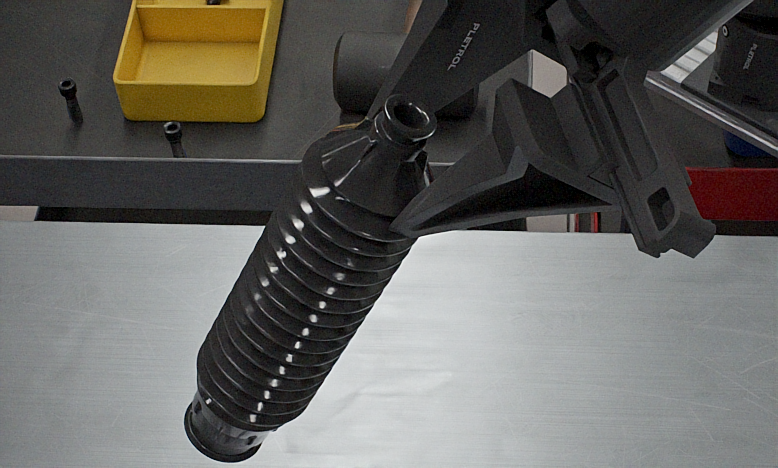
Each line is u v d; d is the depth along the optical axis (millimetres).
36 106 1050
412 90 490
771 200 939
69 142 1026
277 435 771
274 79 1054
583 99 423
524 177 458
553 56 450
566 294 817
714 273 820
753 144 875
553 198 458
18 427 782
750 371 780
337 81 992
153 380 796
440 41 478
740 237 835
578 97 422
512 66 1049
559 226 2009
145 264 846
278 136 1019
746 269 821
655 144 407
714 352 788
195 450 768
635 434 760
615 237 840
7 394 796
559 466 751
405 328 809
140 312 825
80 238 861
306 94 1043
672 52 426
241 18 1054
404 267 835
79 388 796
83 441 775
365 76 988
